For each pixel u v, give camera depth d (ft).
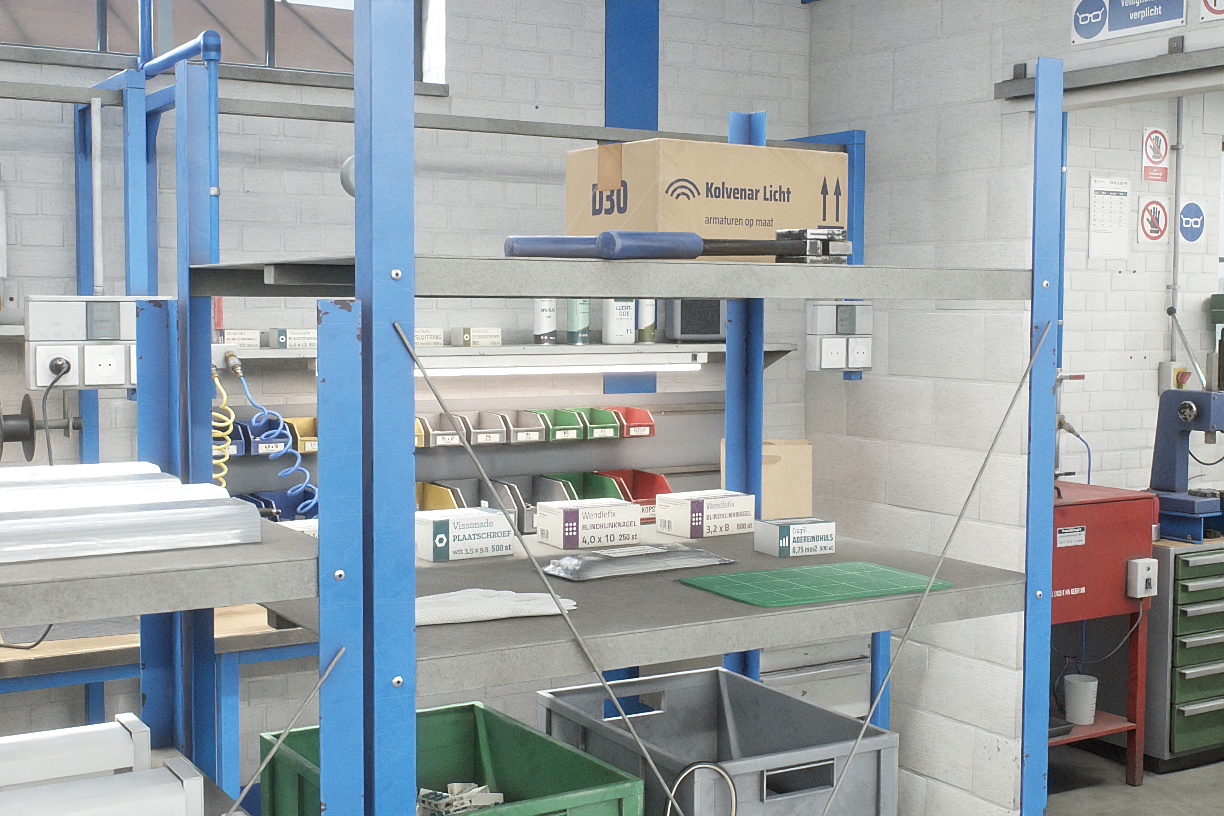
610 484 14.345
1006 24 13.910
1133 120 19.032
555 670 4.738
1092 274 18.792
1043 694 5.877
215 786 5.567
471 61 14.235
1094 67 12.816
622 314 14.467
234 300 13.175
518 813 5.288
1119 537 16.500
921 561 6.225
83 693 12.683
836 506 16.130
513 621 5.009
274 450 12.612
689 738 7.212
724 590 5.521
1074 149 18.508
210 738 6.169
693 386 15.761
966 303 14.429
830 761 6.015
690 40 15.513
